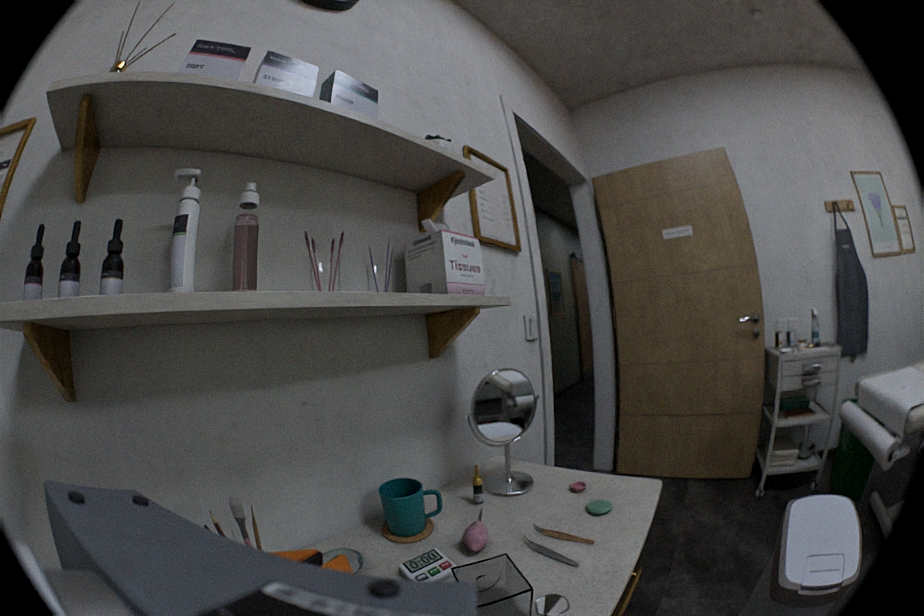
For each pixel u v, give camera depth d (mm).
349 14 553
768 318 1161
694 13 653
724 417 1255
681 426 1458
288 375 460
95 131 156
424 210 684
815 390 831
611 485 539
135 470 242
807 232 875
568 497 535
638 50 1174
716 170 1198
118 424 238
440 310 613
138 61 191
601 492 523
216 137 332
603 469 1843
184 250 272
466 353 784
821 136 558
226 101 266
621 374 1762
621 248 1726
